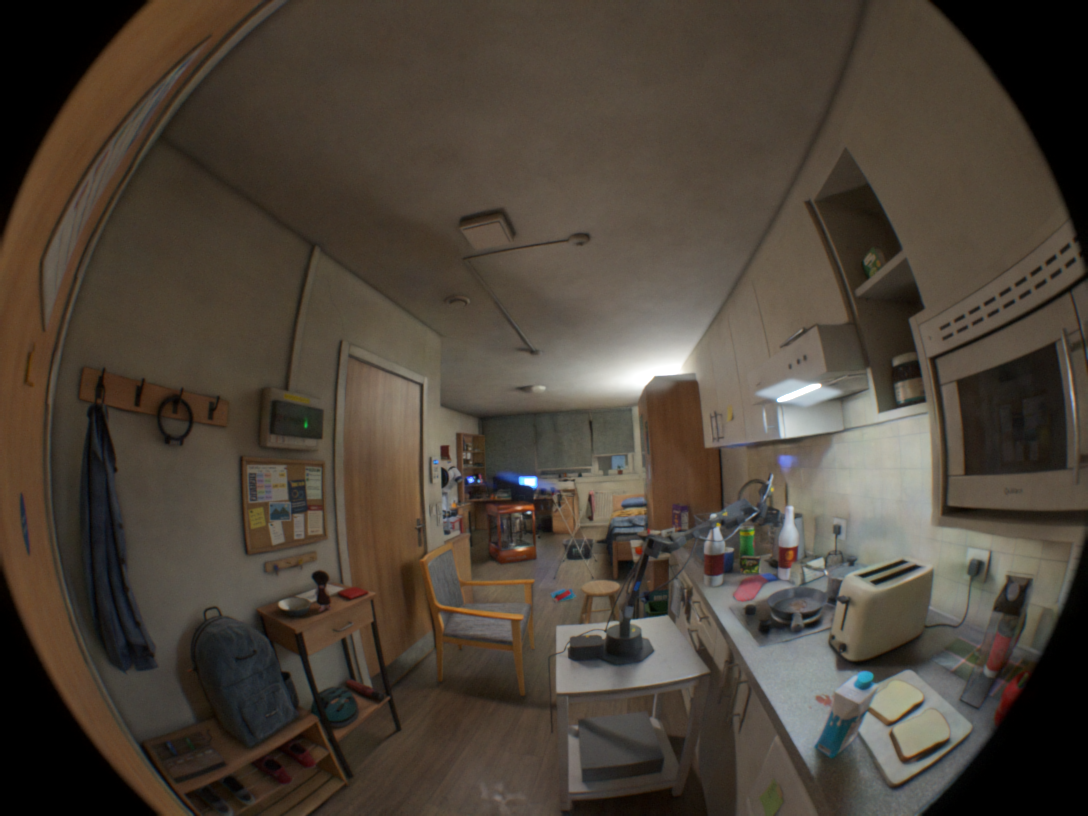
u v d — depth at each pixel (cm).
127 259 44.2
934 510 27.0
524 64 64.6
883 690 23.2
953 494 23.5
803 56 41.5
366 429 178.5
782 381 81.6
